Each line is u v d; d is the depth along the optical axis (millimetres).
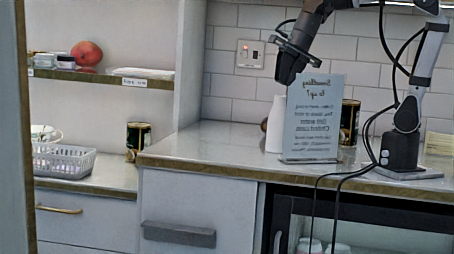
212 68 2251
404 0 1878
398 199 1702
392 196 1595
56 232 2029
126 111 2340
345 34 2141
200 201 1705
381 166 1689
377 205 1636
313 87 1722
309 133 1742
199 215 1711
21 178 739
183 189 1710
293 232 1901
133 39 2296
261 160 1728
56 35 2355
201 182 1697
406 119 1639
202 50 2221
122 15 2292
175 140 1901
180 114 2056
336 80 1741
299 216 2011
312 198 1660
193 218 1716
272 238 1695
